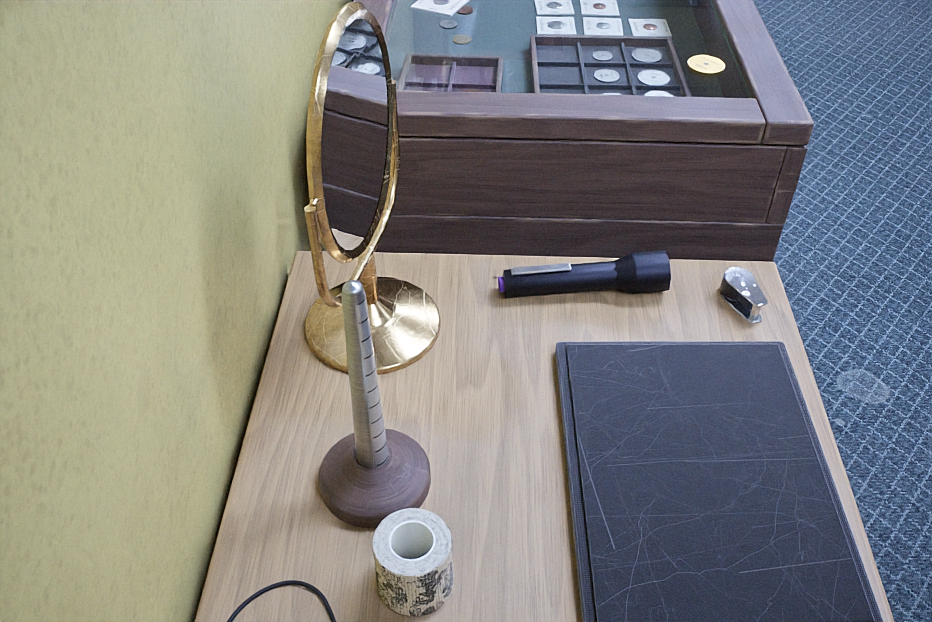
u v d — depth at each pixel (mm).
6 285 346
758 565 562
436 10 985
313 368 712
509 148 829
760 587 550
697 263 809
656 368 690
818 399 687
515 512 612
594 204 869
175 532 546
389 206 732
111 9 435
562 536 597
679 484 609
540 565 581
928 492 1571
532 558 585
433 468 639
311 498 620
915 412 1711
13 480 354
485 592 567
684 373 686
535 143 824
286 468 639
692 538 577
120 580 463
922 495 1567
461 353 725
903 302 1947
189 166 558
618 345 709
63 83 388
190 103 556
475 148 830
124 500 467
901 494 1569
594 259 813
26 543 365
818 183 2286
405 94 834
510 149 830
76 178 404
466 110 812
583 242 903
